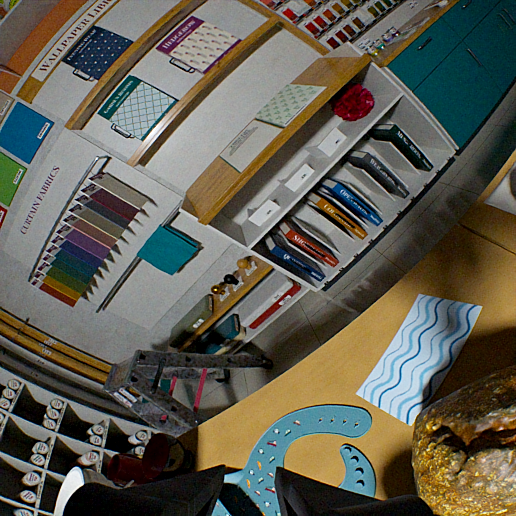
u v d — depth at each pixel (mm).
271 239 1647
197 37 1220
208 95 1451
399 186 1475
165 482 61
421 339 287
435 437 145
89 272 1606
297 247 1655
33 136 1378
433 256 347
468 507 81
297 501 57
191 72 1374
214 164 1576
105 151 1512
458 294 283
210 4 1172
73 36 1124
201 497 58
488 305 242
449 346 252
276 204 1478
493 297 242
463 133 1302
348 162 1730
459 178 1353
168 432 1356
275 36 1316
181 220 1769
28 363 1688
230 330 1937
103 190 1532
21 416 1395
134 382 1126
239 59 1368
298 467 274
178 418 1125
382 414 257
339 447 261
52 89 1273
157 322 2120
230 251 1923
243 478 311
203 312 1819
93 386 1893
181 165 1618
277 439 333
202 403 1905
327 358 383
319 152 1427
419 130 1454
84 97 1340
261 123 1402
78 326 2061
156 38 1202
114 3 1063
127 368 1262
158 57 1302
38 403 1409
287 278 1838
